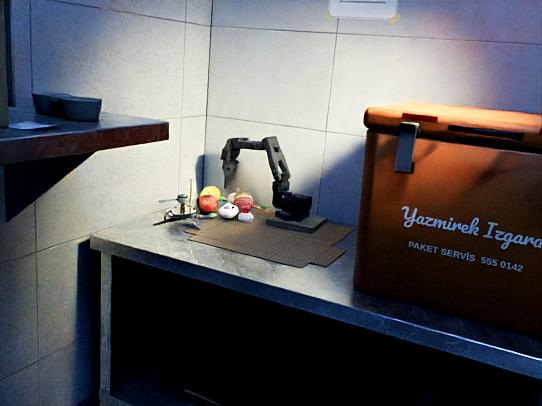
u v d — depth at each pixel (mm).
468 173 1071
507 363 1026
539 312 1068
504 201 1052
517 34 1450
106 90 1478
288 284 1242
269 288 1236
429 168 1104
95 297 1594
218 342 1918
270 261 1375
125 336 1757
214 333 1978
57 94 1190
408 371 1772
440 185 1101
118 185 1593
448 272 1133
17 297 1338
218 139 1936
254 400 1559
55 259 1427
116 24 1466
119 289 1532
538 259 1047
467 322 1124
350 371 1803
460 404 1572
